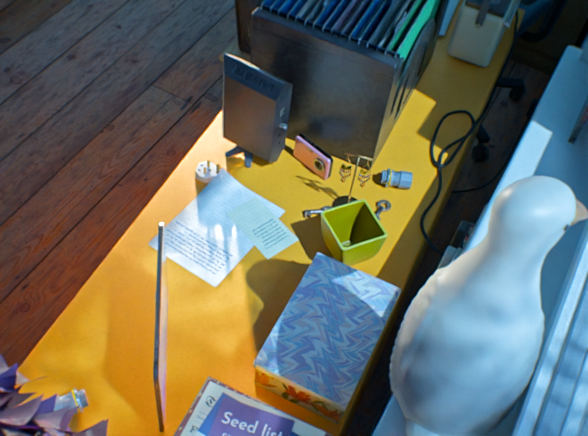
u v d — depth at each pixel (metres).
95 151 2.240
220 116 1.513
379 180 1.445
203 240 1.314
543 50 2.618
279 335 1.129
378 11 1.315
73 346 1.164
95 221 2.077
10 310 1.879
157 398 0.992
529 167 1.245
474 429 0.826
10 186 2.126
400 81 1.396
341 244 1.226
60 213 2.083
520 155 1.261
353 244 1.336
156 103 2.392
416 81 1.597
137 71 2.479
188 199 1.370
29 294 1.913
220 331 1.205
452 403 0.809
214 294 1.248
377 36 1.310
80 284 1.946
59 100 2.360
